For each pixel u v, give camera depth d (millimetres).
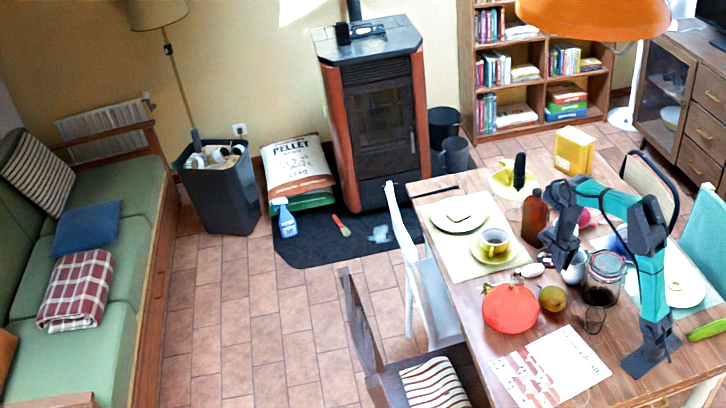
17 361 1984
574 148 1975
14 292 2362
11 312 2222
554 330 1520
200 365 2461
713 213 1628
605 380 1368
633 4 1068
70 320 2098
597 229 1818
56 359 1981
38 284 2343
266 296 2770
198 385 2373
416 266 1673
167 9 2652
